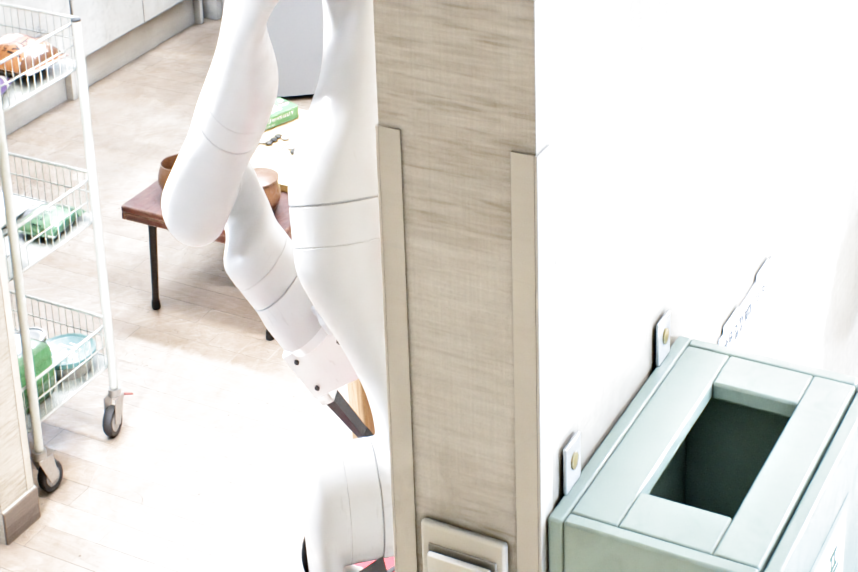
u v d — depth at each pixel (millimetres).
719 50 1407
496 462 1195
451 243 1155
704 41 1370
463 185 1136
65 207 3858
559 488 1217
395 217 1169
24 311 3668
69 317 4519
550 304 1151
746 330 1582
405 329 1195
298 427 4020
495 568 1215
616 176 1235
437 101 1125
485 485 1206
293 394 4146
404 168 1155
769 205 1602
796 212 1691
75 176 5282
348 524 1529
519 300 1141
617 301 1271
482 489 1208
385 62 1135
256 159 4598
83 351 3960
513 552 1213
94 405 4140
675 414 1300
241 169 1699
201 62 6069
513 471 1190
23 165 5369
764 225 1596
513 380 1166
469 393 1188
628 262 1281
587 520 1189
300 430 4008
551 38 1098
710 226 1449
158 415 4090
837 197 1833
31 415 3750
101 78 5971
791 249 1693
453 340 1180
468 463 1207
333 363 1843
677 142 1344
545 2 1082
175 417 4079
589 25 1152
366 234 1520
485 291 1154
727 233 1495
